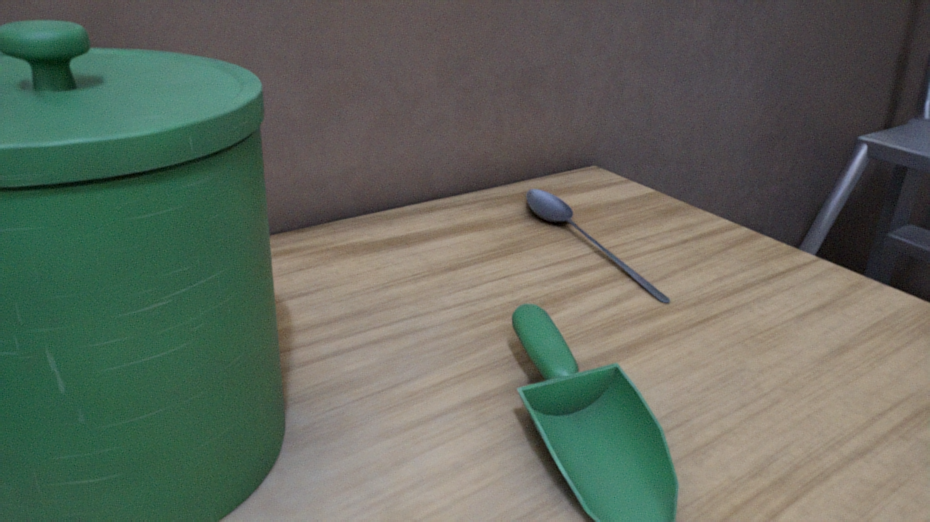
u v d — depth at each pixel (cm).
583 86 68.9
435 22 56.1
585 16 65.3
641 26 70.3
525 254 53.7
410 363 40.1
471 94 61.2
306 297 46.2
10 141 19.4
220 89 26.3
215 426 27.2
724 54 80.1
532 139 67.8
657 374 40.4
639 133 77.0
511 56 62.1
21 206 20.1
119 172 20.8
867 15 95.1
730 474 33.4
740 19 79.2
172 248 23.1
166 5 44.2
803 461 34.5
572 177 70.1
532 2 61.0
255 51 48.6
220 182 24.1
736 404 38.3
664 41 73.2
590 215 61.4
